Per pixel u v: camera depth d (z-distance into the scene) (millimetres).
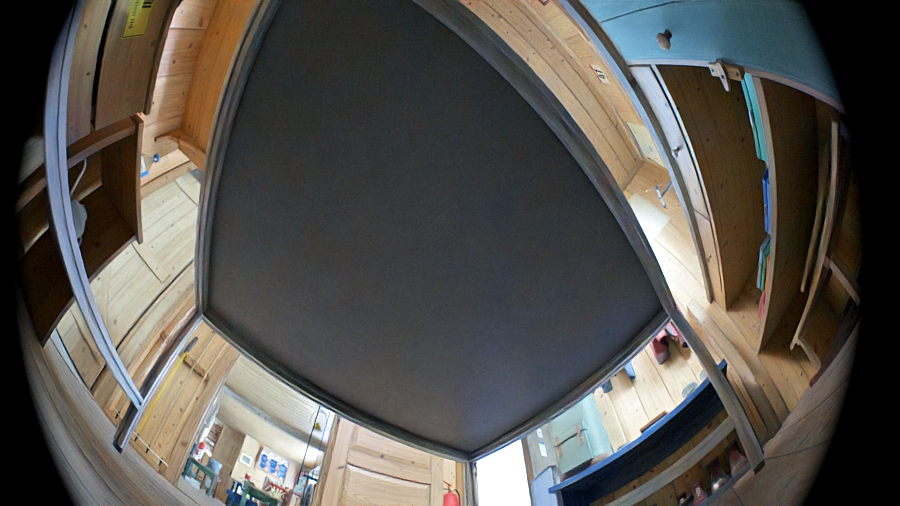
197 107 659
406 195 584
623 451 787
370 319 761
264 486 2769
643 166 1840
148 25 149
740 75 153
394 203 593
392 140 527
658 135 581
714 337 786
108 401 414
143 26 138
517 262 659
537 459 2753
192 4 367
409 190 579
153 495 191
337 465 1398
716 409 624
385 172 560
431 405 976
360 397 972
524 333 777
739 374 551
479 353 820
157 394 814
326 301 735
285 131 509
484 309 732
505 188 571
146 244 1083
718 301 832
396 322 762
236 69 391
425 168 555
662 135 579
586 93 1687
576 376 898
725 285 695
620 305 729
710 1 117
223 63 599
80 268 117
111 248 315
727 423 325
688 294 1088
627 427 1073
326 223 618
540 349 814
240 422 4939
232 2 488
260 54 416
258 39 386
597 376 882
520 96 476
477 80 466
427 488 1564
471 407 981
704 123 429
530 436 3006
